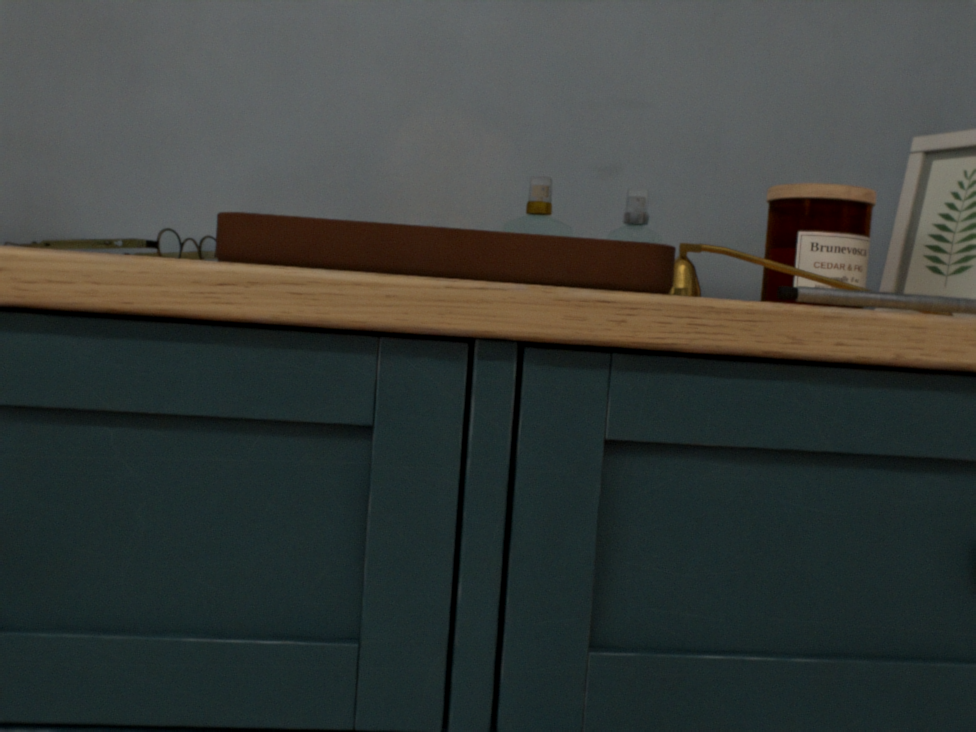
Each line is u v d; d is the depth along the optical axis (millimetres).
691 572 563
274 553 537
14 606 525
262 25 1009
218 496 532
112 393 515
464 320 519
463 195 1042
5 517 521
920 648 581
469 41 1032
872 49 1079
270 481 535
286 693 535
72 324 511
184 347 518
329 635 543
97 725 533
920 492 575
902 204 1006
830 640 575
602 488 554
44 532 524
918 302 639
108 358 514
